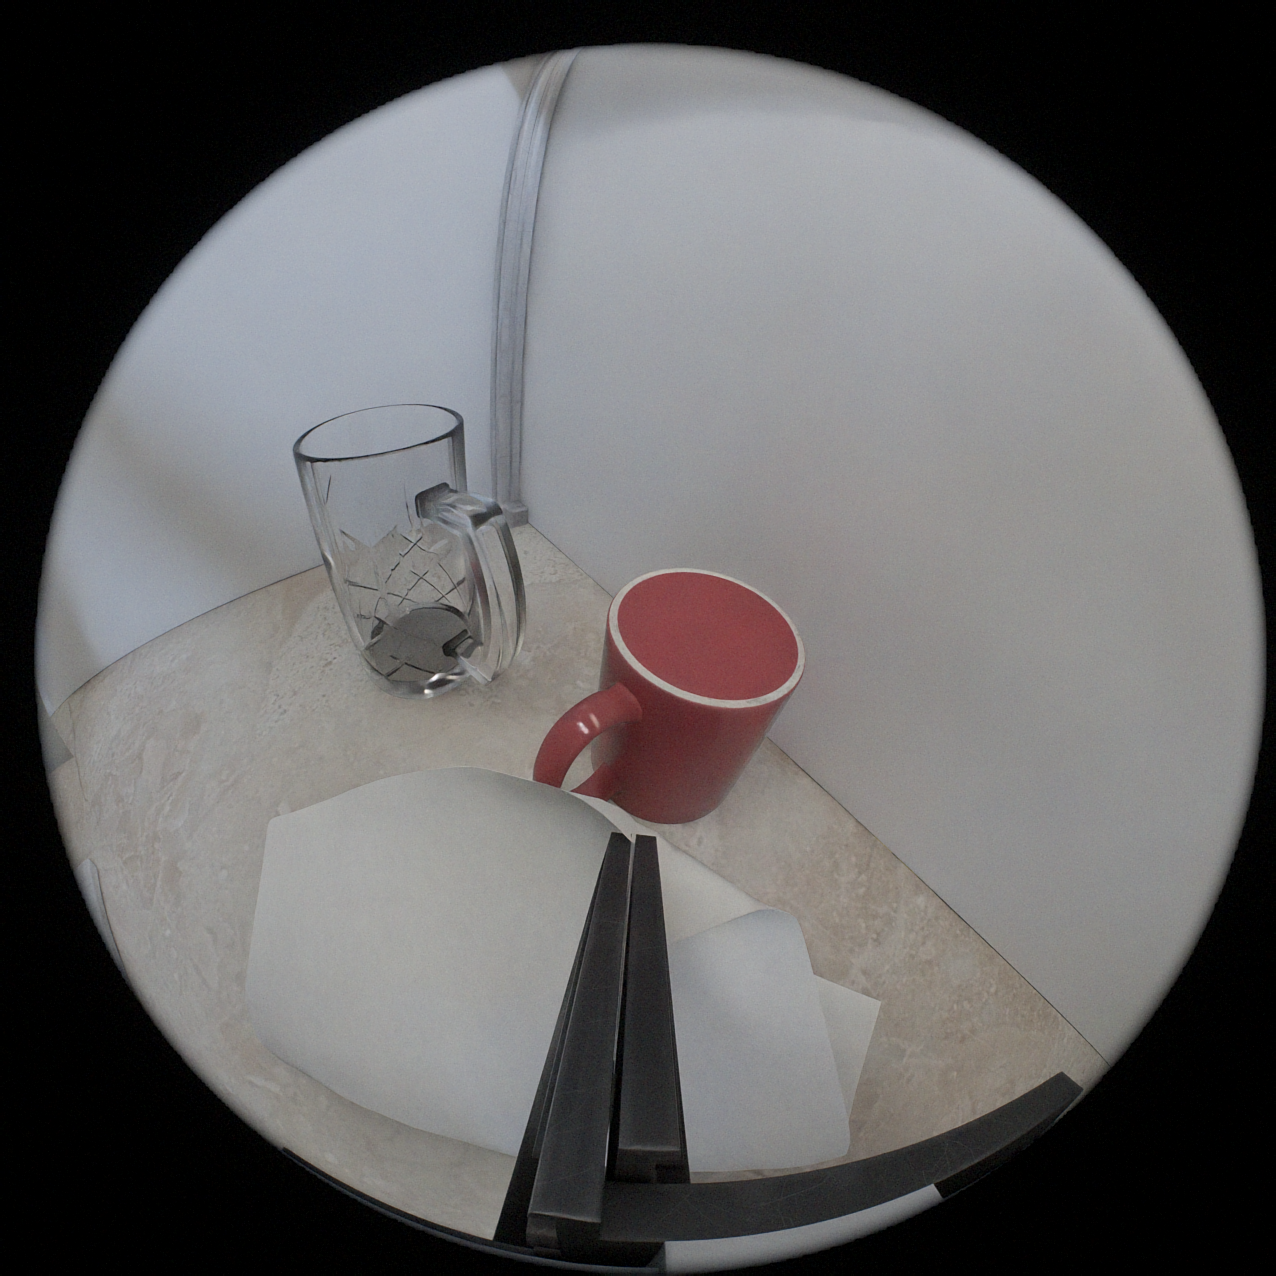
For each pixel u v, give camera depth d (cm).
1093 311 6.3
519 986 10.9
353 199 14.0
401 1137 8.9
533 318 26.4
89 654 16.2
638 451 24.6
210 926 12.0
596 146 15.2
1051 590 11.6
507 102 13.1
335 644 25.1
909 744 18.6
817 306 13.5
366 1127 8.6
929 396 12.3
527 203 20.3
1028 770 14.2
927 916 18.9
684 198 14.4
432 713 23.2
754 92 8.3
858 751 21.1
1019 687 13.7
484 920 11.5
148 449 14.7
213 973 10.5
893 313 11.7
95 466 10.9
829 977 16.5
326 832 13.5
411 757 21.0
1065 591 11.2
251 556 25.3
